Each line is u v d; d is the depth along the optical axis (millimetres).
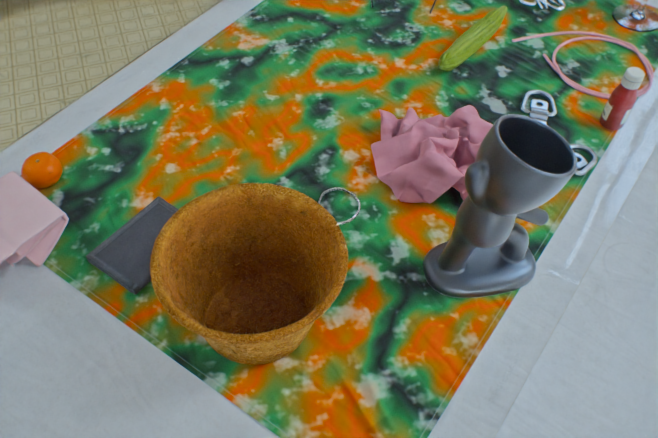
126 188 894
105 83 1038
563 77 1043
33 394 705
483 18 1092
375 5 1179
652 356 738
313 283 743
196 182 901
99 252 811
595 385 715
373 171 917
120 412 693
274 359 718
